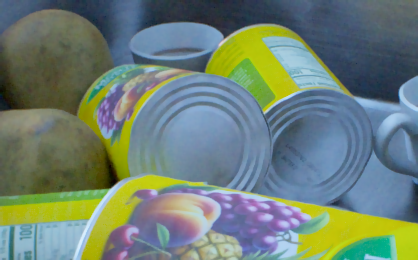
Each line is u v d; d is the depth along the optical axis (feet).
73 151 1.390
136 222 0.864
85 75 1.650
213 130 1.418
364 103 2.021
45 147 1.371
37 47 1.617
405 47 1.925
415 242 0.816
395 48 1.937
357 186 1.728
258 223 0.848
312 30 2.003
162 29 1.960
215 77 1.402
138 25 2.131
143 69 1.553
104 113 1.499
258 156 1.467
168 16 2.136
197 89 1.392
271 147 1.470
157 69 1.520
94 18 2.025
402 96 1.632
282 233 0.834
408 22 1.896
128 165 1.366
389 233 0.830
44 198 1.260
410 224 0.860
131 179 0.927
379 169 1.780
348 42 1.979
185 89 1.384
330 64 2.024
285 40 1.730
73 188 1.389
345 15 1.951
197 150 1.413
